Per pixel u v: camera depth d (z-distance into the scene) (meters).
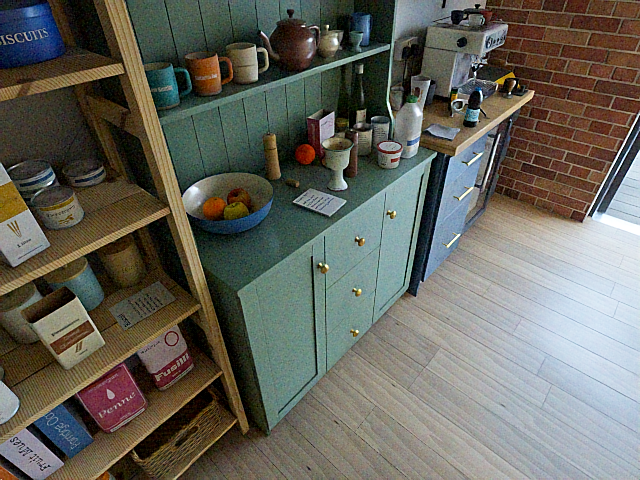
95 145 1.007
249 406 1.499
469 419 1.573
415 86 1.742
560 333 1.901
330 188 1.332
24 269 0.687
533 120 2.508
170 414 1.141
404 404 1.628
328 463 1.452
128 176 1.109
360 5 1.448
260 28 1.196
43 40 0.653
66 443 1.010
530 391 1.664
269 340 1.214
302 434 1.538
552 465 1.433
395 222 1.583
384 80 1.533
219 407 1.488
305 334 1.386
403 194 1.528
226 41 1.128
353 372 1.751
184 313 1.013
